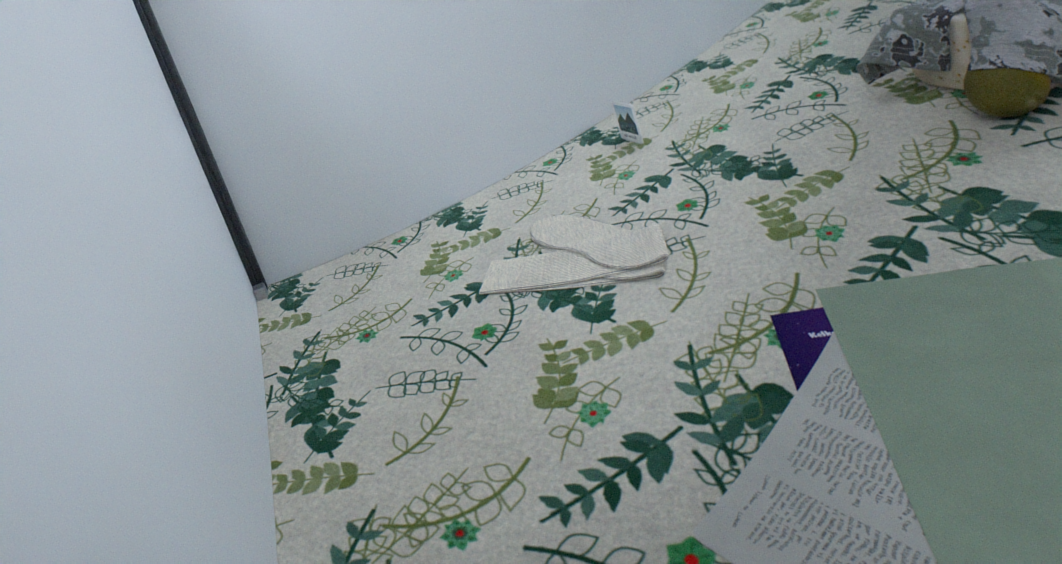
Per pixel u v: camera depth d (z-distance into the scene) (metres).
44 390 0.132
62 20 0.334
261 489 0.273
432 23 0.666
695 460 0.140
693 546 0.104
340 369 0.418
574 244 0.390
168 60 0.703
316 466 0.305
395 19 0.675
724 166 0.335
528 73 0.636
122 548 0.116
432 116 0.658
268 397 0.422
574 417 0.223
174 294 0.305
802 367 0.134
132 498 0.139
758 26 0.511
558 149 0.614
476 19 0.655
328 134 0.682
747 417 0.137
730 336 0.189
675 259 0.286
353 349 0.441
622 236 0.351
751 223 0.252
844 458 0.084
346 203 0.671
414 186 0.656
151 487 0.154
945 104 0.163
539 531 0.163
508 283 0.403
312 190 0.680
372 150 0.670
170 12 0.727
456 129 0.651
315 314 0.544
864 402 0.094
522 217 0.509
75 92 0.297
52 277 0.173
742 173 0.307
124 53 0.496
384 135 0.668
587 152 0.553
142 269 0.270
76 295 0.183
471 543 0.179
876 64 0.233
